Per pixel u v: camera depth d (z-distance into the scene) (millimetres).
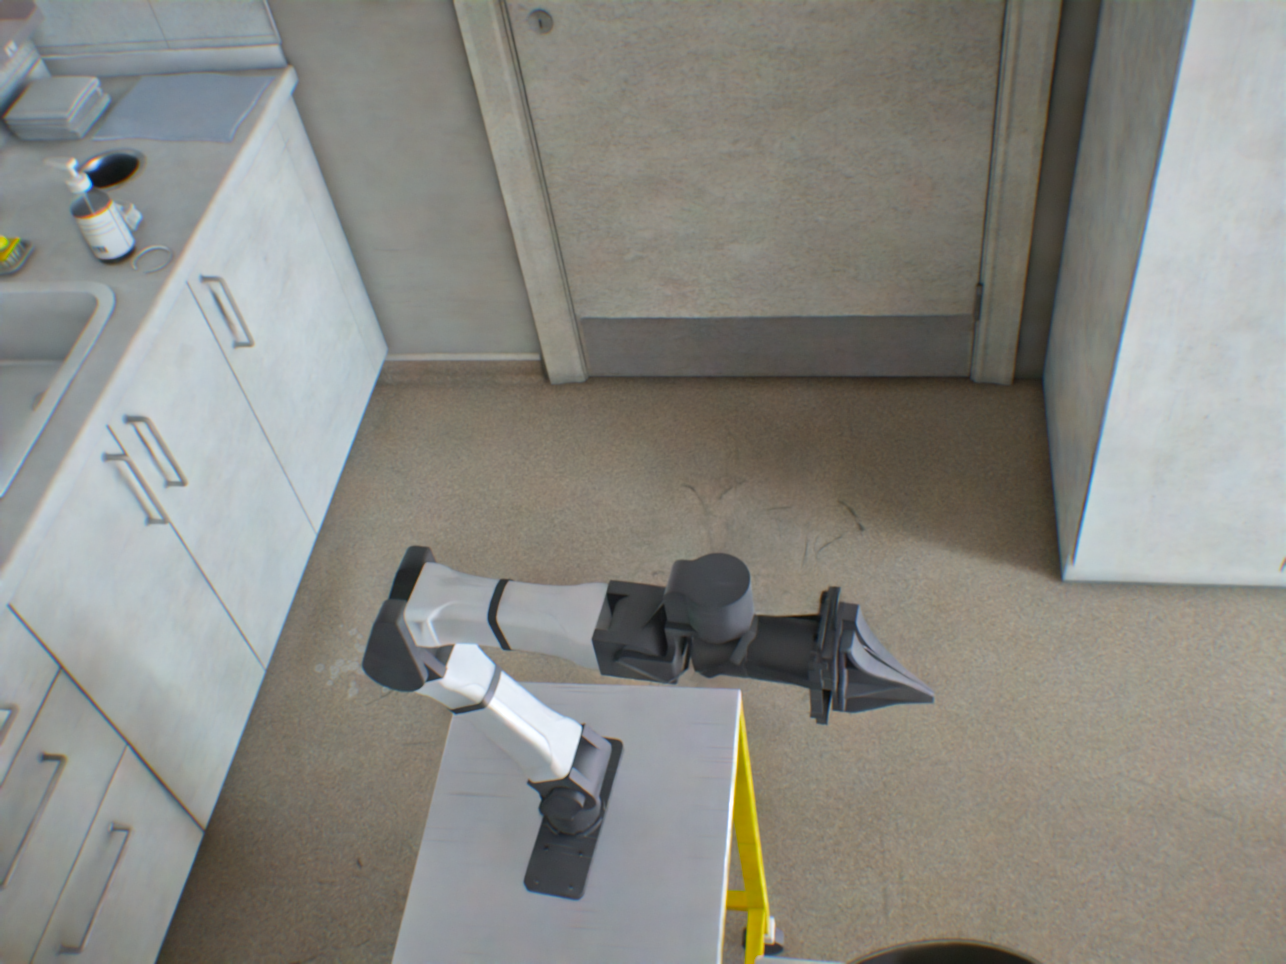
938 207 2601
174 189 2304
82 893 1960
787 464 2855
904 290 2778
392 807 2417
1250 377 2015
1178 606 2482
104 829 2013
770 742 2403
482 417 3082
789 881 2220
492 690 1264
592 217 2739
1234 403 2061
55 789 1890
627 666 1097
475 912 1404
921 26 2305
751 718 2442
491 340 3070
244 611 2446
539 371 3125
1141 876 2146
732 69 2423
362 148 2684
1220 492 2225
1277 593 2472
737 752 1532
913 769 2329
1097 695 2378
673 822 1444
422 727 2525
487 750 1537
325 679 2632
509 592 1143
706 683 2506
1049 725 2351
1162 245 1846
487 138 2623
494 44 2438
